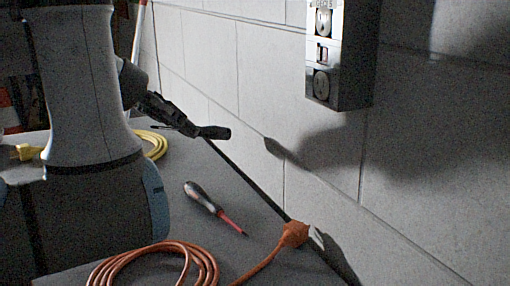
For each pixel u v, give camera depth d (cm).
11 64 50.4
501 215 36.3
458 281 41.9
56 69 35.5
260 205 77.5
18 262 35.4
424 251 45.5
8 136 114.4
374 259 54.0
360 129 52.3
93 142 37.1
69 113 36.5
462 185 39.6
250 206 77.2
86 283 58.3
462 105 38.1
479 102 36.5
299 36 61.9
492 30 34.3
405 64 43.6
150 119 126.3
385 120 47.8
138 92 66.4
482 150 37.0
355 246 57.5
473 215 39.0
